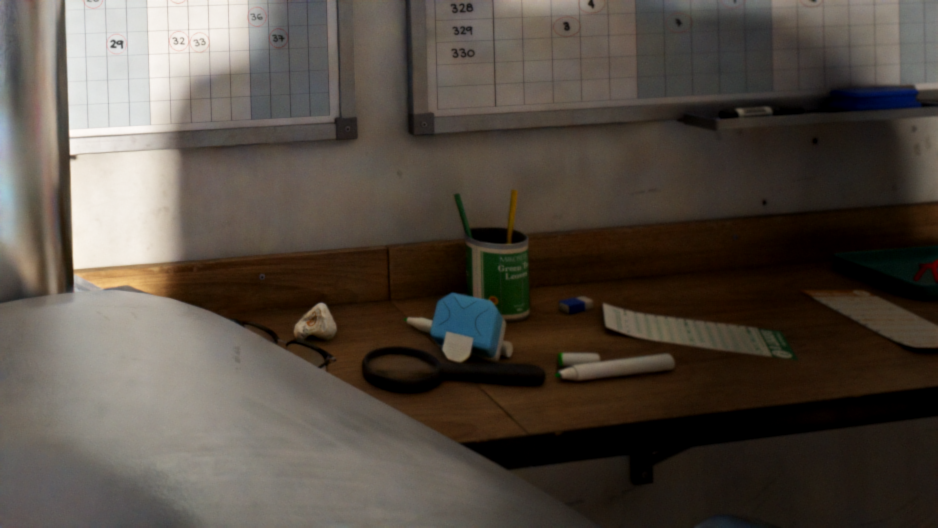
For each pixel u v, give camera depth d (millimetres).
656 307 1053
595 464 1170
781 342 941
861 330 968
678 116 1164
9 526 117
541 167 1154
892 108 1156
